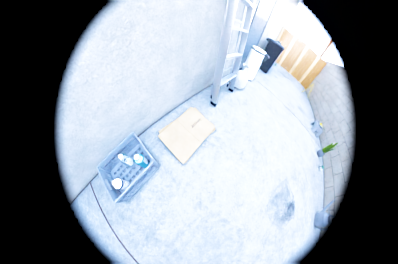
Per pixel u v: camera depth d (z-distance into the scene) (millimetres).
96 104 346
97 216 378
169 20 389
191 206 633
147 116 771
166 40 476
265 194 768
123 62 362
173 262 389
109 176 530
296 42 2642
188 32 543
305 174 969
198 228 559
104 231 346
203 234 541
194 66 855
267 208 700
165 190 650
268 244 521
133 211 509
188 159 800
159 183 664
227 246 510
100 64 266
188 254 444
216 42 833
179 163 775
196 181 734
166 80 707
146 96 642
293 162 1025
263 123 1234
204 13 496
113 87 392
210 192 711
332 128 1246
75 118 258
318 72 2565
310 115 2045
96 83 295
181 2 342
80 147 334
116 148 553
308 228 579
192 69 863
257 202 721
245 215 654
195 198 668
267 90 1797
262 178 845
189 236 518
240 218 637
